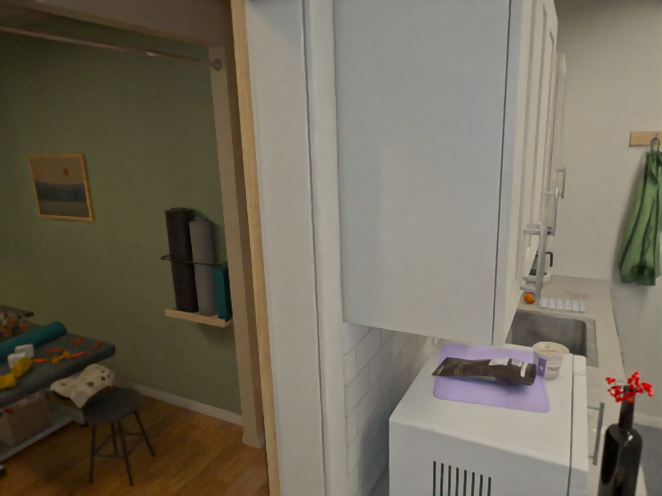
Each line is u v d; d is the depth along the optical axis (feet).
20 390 7.656
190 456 8.927
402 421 3.264
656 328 8.922
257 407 8.961
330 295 2.886
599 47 8.321
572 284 8.917
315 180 2.642
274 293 2.944
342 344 3.212
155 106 8.933
